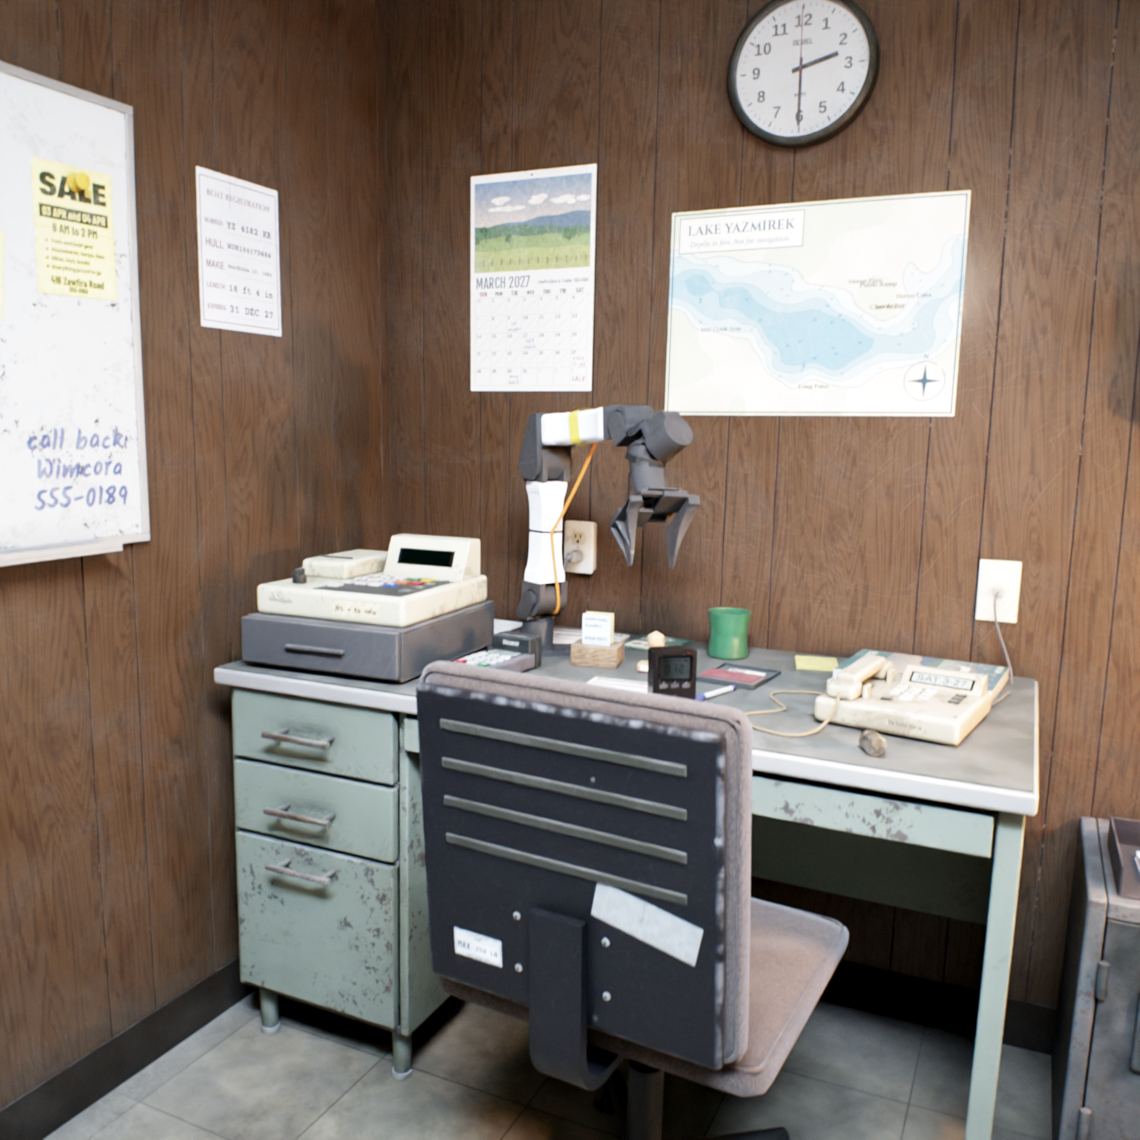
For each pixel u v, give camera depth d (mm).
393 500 2414
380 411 2355
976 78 1767
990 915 1328
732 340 2012
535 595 1908
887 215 1860
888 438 1911
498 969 1247
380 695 1673
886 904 1970
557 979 1182
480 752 1188
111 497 1674
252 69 1895
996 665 1883
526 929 1211
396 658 1685
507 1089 1813
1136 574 1764
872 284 1887
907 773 1326
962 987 1989
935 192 1821
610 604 2204
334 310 2172
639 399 2112
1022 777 1312
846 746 1426
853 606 1980
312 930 1825
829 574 1992
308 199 2069
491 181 2191
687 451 2082
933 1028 2018
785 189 1932
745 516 2048
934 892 1927
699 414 2060
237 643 1984
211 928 1986
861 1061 1909
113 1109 1730
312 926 1823
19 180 1472
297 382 2082
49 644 1601
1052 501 1807
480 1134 1695
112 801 1739
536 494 1883
